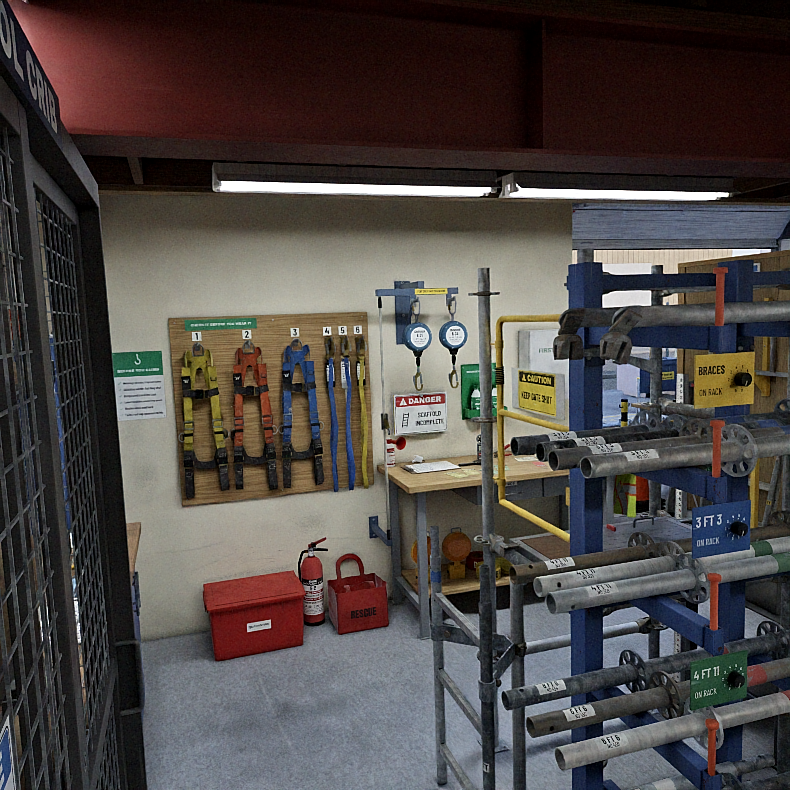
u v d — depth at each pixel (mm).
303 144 1238
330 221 4053
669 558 1793
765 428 1733
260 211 3925
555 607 1576
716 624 1493
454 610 2421
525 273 4474
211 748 2949
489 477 2739
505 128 1425
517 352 4515
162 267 3796
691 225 9241
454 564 4198
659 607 1640
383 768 2777
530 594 4425
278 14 1266
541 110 1383
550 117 1453
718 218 9286
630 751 1595
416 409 4279
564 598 1584
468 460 4321
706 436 1669
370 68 1327
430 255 4263
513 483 3945
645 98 1518
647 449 1607
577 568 1803
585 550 1917
